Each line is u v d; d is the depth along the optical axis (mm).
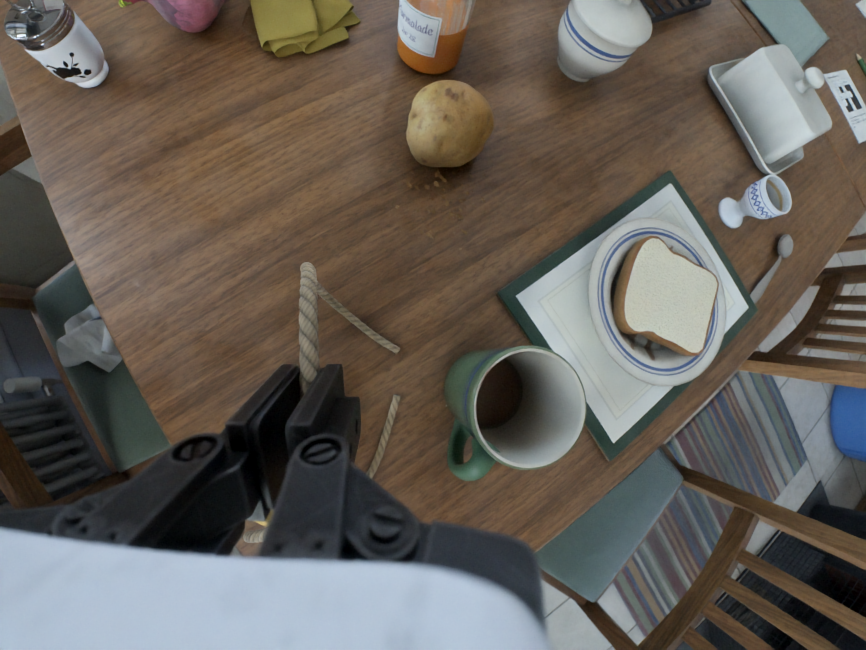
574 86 338
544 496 282
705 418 1134
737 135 364
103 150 272
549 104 331
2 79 666
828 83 415
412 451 274
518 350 194
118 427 502
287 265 280
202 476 58
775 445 1168
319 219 288
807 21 425
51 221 768
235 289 273
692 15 384
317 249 284
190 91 288
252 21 303
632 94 348
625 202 322
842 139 402
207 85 290
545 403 238
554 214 315
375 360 279
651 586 1040
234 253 276
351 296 283
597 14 261
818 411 1226
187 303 267
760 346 1215
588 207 321
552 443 205
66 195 263
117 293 260
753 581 1091
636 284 284
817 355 1258
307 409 76
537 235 310
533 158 320
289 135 294
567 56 308
